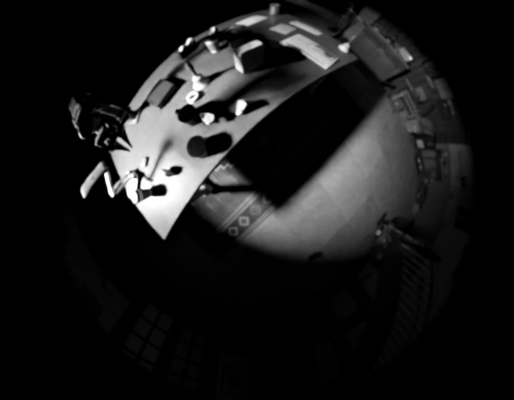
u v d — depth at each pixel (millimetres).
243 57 245
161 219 466
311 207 1306
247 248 1387
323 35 249
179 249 1380
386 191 1317
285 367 569
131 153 383
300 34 263
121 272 729
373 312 687
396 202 1377
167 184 433
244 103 339
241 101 336
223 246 1367
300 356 707
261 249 1396
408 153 1184
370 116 1071
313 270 1526
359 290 1179
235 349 1095
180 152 409
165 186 435
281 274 1508
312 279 1576
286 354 850
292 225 1342
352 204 1325
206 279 1510
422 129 743
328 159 1199
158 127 373
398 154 1191
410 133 1087
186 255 1402
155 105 310
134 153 385
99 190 942
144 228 1302
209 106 376
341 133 1131
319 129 1122
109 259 642
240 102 340
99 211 782
